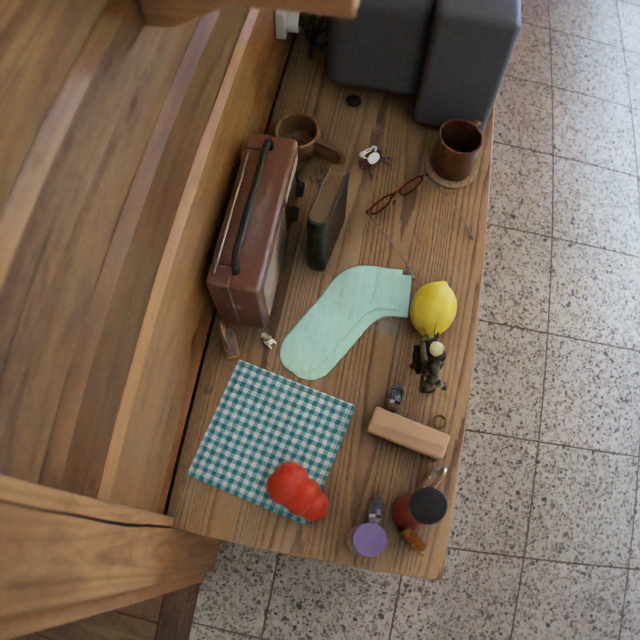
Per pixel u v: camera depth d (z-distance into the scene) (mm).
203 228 903
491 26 916
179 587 1147
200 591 1416
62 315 504
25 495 437
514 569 1435
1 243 397
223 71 833
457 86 1067
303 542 936
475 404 1584
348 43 1075
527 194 1807
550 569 1432
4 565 410
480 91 1065
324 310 1066
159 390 828
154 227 694
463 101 1101
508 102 1933
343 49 1092
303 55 1275
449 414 1008
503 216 1779
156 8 508
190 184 816
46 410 499
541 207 1792
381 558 927
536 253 1738
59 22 389
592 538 1457
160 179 681
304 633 1383
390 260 1104
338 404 1012
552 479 1513
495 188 1812
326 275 1093
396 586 1424
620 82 1987
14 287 417
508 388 1599
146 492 839
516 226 1768
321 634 1383
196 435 993
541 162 1850
